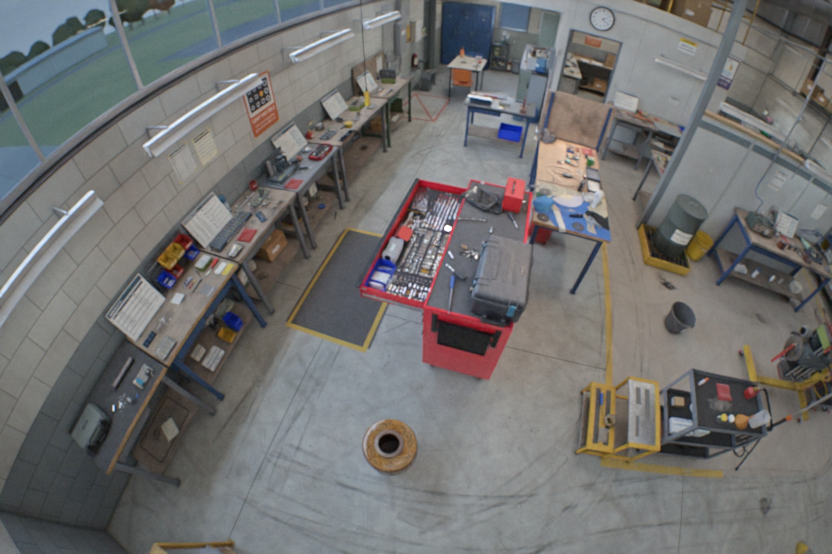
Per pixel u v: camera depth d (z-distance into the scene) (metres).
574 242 4.054
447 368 2.788
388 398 2.784
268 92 2.996
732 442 1.930
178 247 2.350
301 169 3.364
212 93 2.318
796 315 3.318
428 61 8.061
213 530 1.919
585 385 2.862
